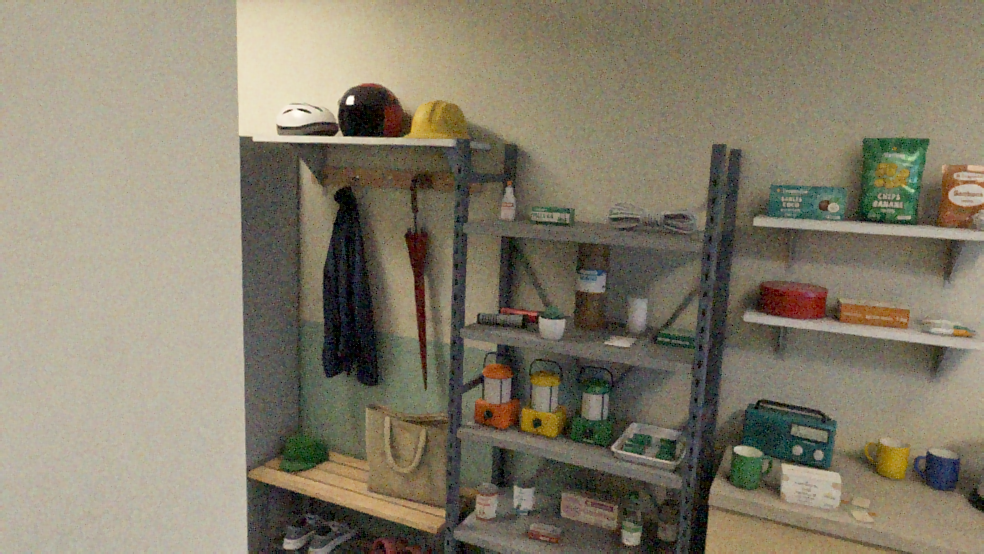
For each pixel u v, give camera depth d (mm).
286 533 2819
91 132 675
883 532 1670
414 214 2658
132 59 706
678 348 2069
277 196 2840
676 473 1997
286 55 2895
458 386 2254
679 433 2240
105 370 714
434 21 2572
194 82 776
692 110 2210
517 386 2612
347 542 2896
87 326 692
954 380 1988
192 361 814
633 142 2305
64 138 652
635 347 2061
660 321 2341
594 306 2248
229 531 896
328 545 2799
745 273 2202
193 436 827
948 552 1614
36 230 637
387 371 2871
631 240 1934
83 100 664
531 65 2428
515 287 2564
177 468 810
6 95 602
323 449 2927
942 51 1902
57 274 659
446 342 2727
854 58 1995
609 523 2364
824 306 1990
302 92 2882
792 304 1964
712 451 2268
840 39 2005
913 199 1901
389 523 2968
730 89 2152
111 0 679
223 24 804
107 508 733
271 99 2960
